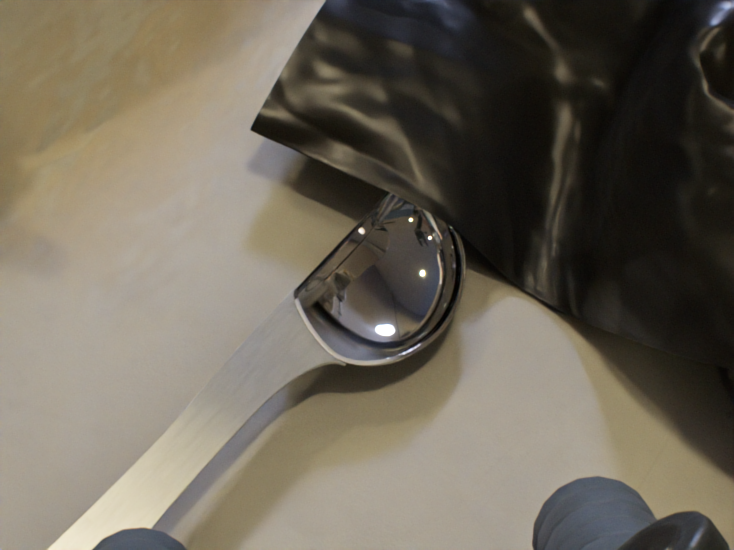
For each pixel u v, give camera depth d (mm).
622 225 382
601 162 400
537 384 392
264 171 419
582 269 400
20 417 376
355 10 414
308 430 380
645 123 377
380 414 384
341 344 387
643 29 410
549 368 394
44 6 444
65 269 399
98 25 442
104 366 385
